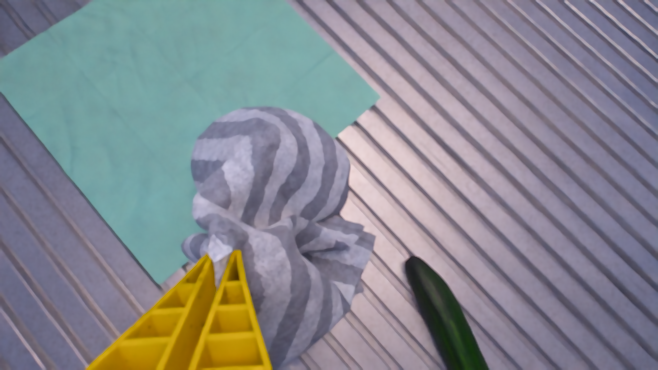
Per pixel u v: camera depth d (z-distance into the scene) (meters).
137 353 0.125
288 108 0.412
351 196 0.407
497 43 0.454
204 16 0.432
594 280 0.392
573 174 0.423
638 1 0.483
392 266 0.381
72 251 0.362
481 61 0.454
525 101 0.443
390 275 0.390
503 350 0.370
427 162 0.418
